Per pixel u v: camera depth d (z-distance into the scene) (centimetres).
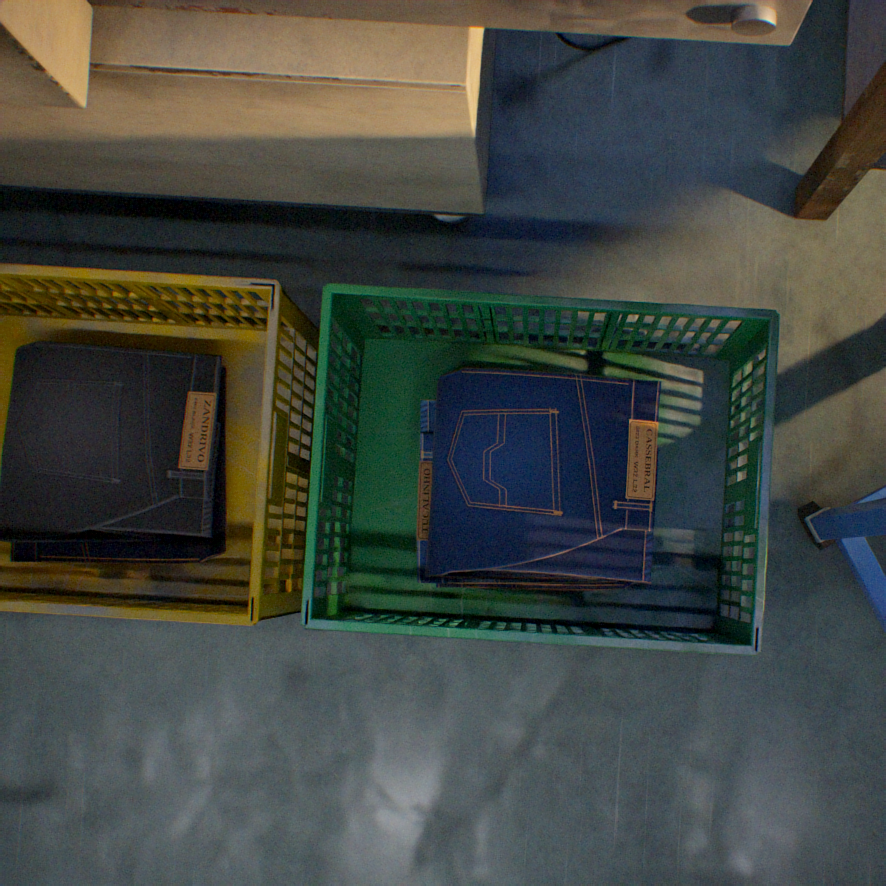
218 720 199.7
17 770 199.4
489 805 199.3
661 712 199.8
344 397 184.0
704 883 198.9
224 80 141.1
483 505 182.8
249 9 137.1
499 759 199.5
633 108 202.9
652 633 196.1
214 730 199.7
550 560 183.2
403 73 138.3
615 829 199.2
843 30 203.3
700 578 199.1
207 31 138.4
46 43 126.0
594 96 203.0
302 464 189.7
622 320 174.3
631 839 199.1
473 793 199.4
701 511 199.4
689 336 201.7
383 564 199.1
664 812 199.3
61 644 200.1
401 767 199.5
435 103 144.3
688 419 199.9
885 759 199.6
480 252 202.1
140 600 196.3
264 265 202.0
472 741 199.6
